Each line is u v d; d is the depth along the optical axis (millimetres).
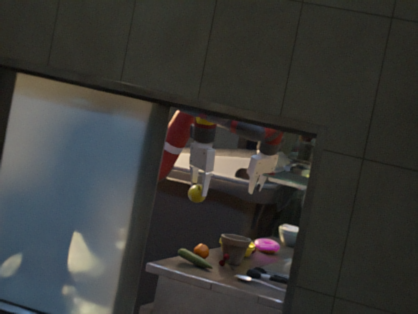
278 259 4636
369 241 2461
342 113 2484
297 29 2524
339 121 2487
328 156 2497
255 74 2565
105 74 2720
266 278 4141
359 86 2468
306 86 2517
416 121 2418
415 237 2420
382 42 2447
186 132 4865
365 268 2465
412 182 2422
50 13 2781
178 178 5502
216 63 2604
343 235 2484
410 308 2426
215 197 5512
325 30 2498
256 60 2564
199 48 2621
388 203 2444
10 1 2827
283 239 4984
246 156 5632
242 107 2578
